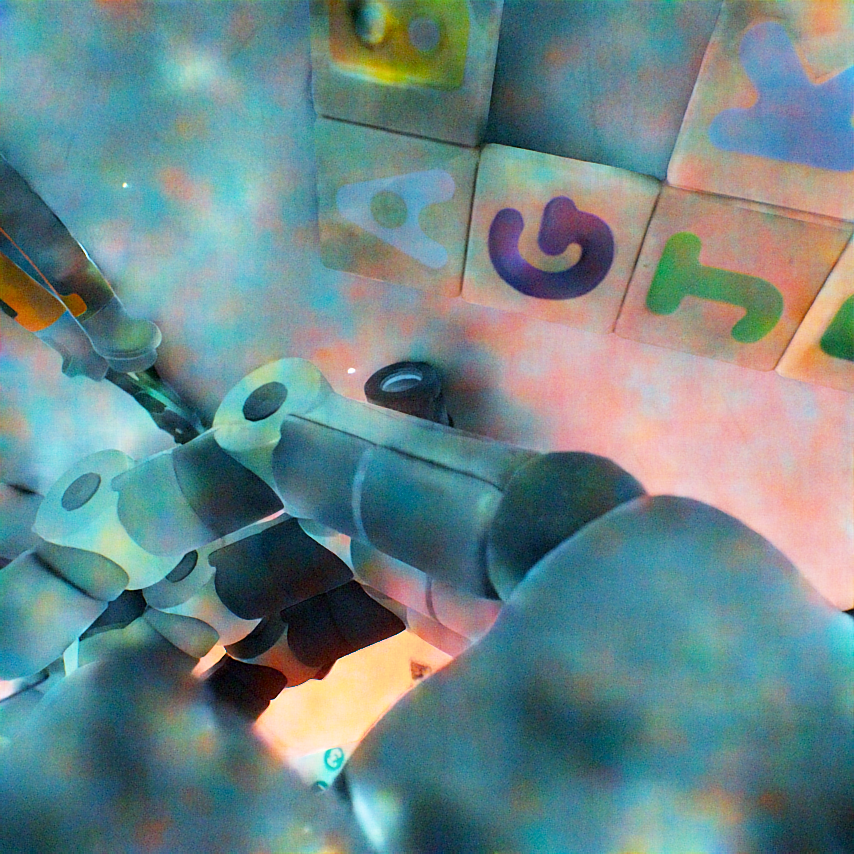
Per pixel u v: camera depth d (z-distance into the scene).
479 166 0.199
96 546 0.121
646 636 0.064
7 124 0.251
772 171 0.176
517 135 0.198
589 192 0.194
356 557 0.133
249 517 0.124
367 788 0.064
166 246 0.269
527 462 0.090
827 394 0.225
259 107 0.216
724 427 0.247
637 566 0.068
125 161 0.246
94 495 0.123
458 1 0.172
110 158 0.247
